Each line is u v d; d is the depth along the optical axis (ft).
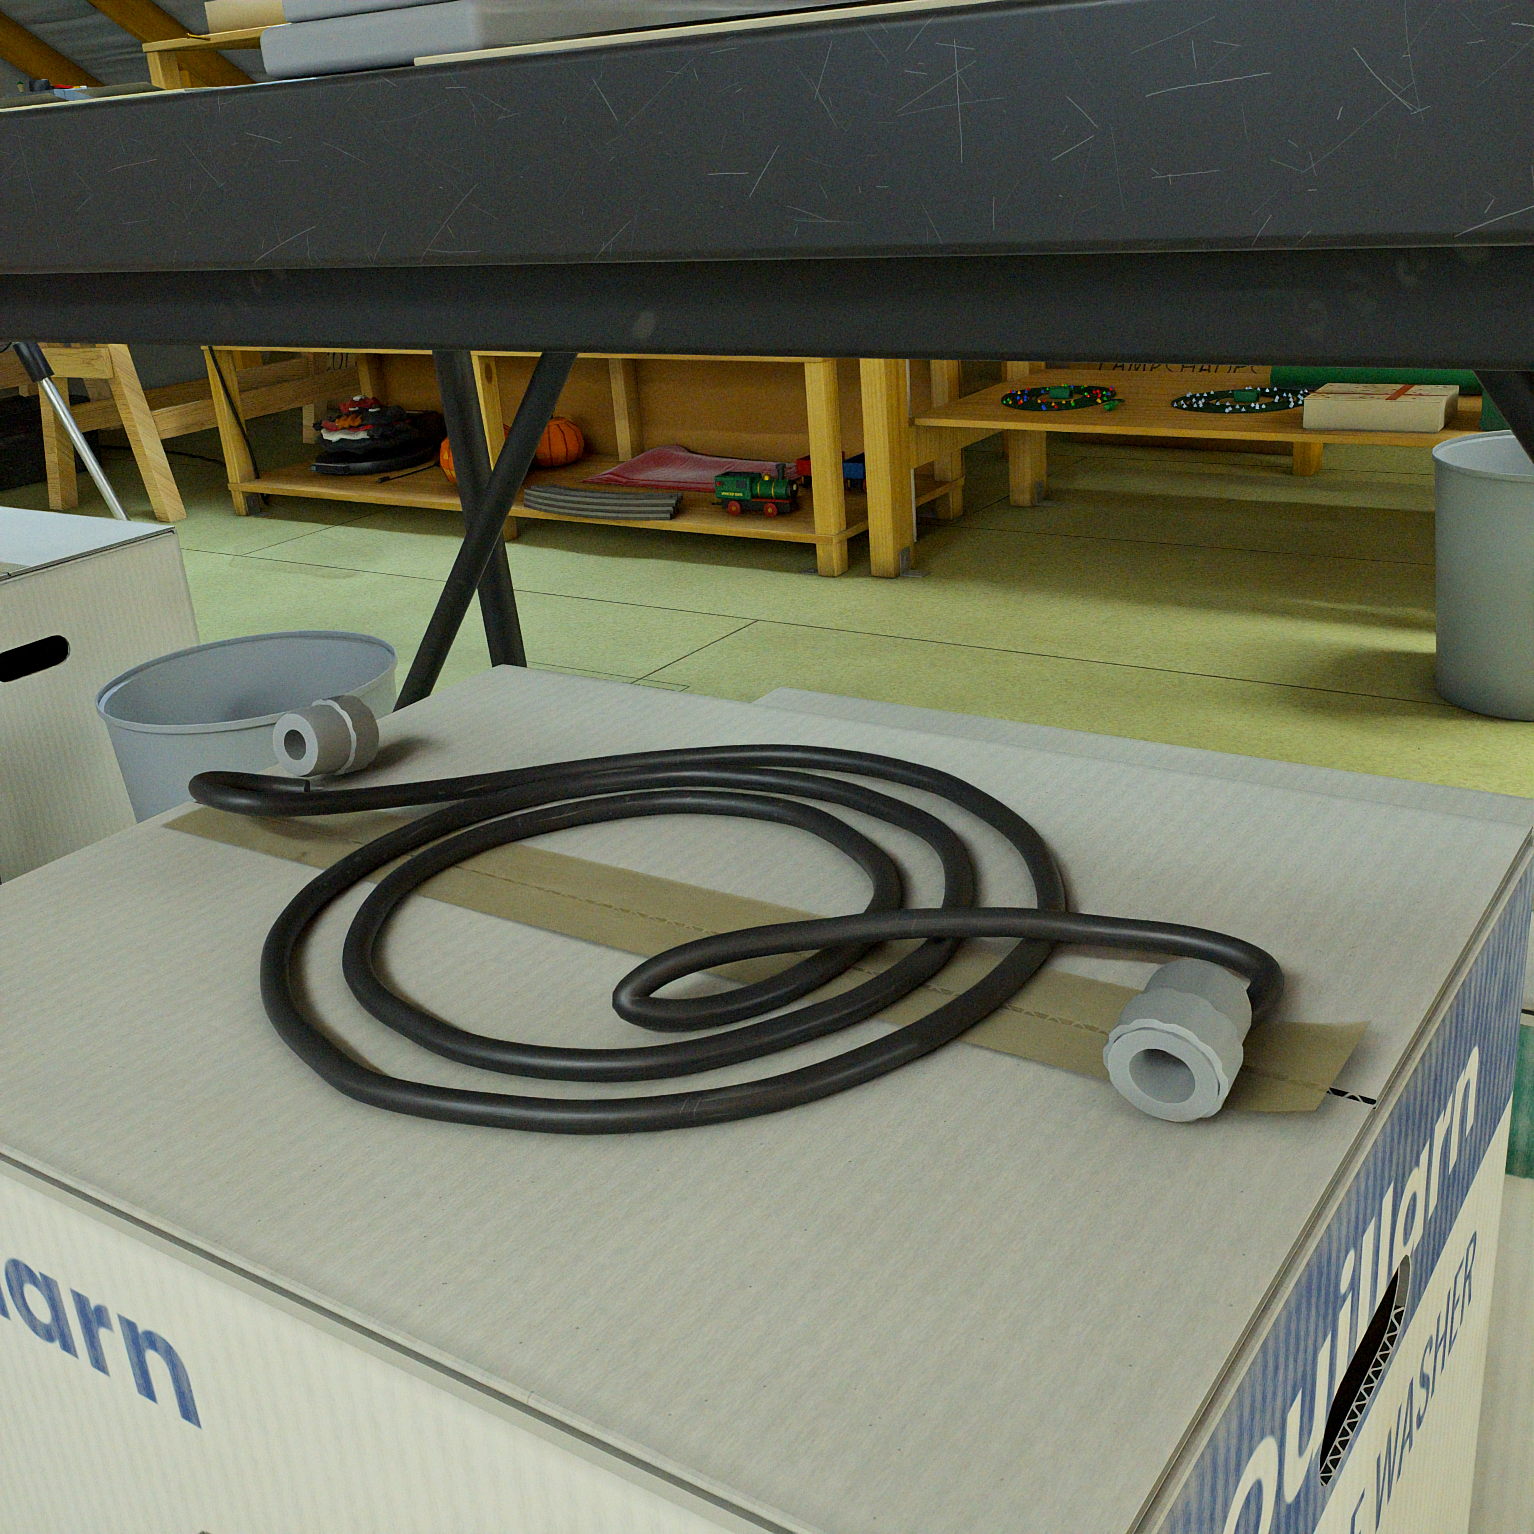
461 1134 1.459
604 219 1.216
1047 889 1.749
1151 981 1.426
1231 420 8.042
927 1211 1.309
